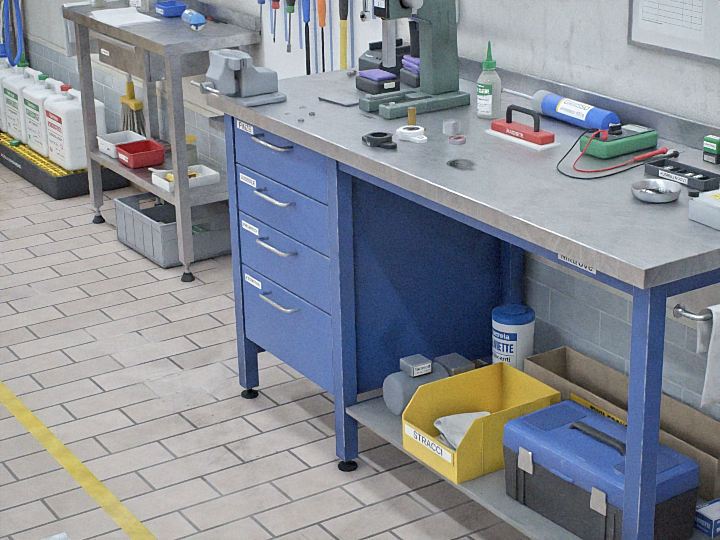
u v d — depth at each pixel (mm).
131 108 5791
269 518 3525
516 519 3132
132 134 5612
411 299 3746
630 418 2705
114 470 3775
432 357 3842
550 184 3010
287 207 3708
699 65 3211
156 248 5205
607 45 3454
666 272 2560
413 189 3106
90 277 5137
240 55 3696
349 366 3642
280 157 3684
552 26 3611
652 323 2613
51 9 6579
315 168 3541
